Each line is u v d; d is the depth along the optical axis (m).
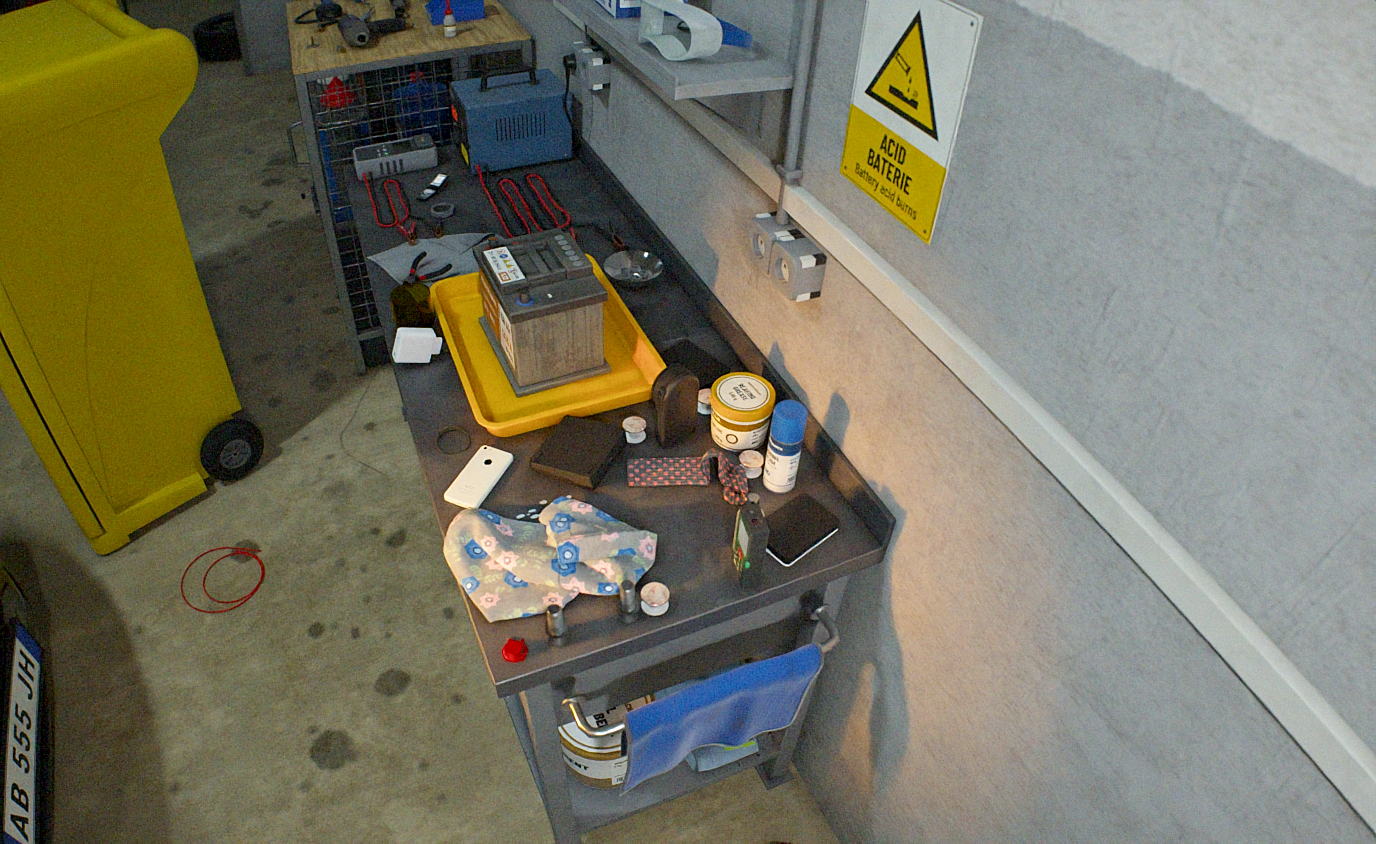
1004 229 0.869
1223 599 0.700
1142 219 0.701
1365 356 0.538
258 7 4.578
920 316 1.010
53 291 1.667
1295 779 0.661
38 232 1.577
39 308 1.656
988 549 1.034
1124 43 0.660
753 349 1.487
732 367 1.541
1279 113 0.550
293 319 2.942
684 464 1.345
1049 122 0.768
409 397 1.420
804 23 1.056
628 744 1.117
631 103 1.743
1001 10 0.777
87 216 1.654
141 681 1.827
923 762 1.309
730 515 1.280
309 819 1.646
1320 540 0.605
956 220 0.936
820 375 1.317
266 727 1.792
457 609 2.099
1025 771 1.058
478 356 1.508
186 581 2.063
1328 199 0.534
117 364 1.903
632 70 1.633
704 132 1.414
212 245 3.296
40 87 1.422
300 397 2.636
